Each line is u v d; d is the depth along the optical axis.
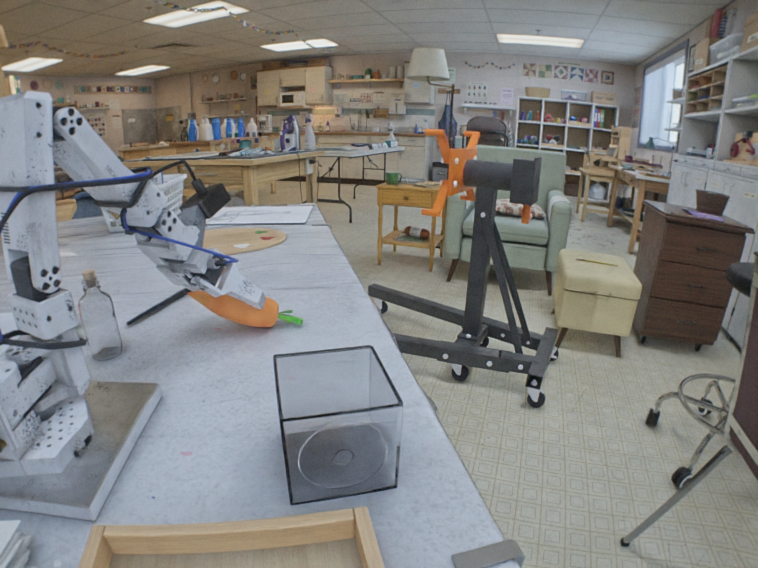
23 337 0.466
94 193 0.332
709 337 1.763
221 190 0.461
